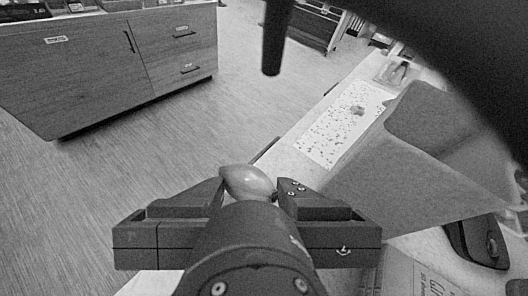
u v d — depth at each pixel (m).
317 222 0.100
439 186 0.113
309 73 2.331
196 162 1.244
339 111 0.381
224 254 0.054
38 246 0.836
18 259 0.798
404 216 0.140
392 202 0.143
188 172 1.187
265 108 1.736
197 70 1.637
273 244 0.059
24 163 1.071
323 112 0.371
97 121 1.226
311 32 2.847
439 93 0.173
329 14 2.560
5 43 0.764
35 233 0.866
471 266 0.215
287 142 0.302
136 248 0.093
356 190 0.162
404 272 0.168
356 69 0.532
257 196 0.162
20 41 0.790
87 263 0.823
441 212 0.119
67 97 1.028
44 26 0.821
